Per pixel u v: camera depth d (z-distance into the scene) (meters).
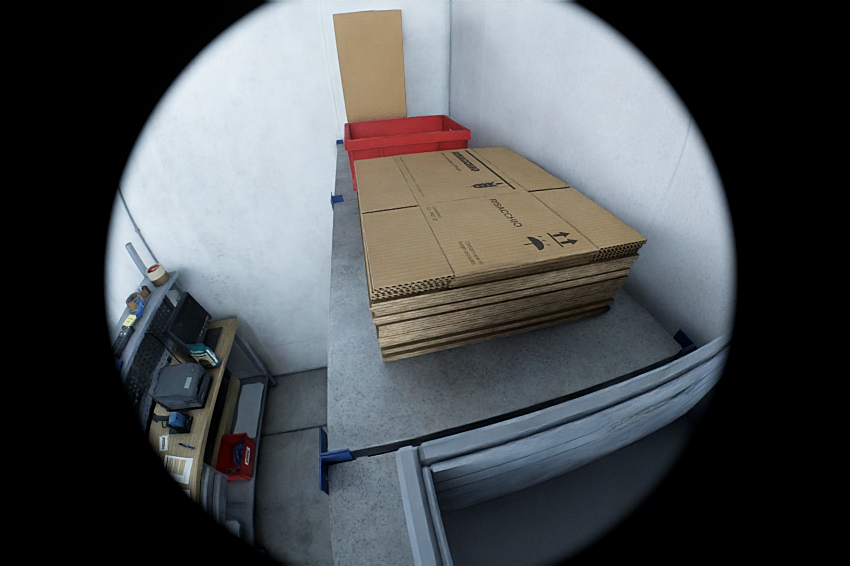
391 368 0.419
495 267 0.341
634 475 0.273
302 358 2.498
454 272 0.337
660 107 0.396
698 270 0.397
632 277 0.542
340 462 0.327
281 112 1.272
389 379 0.405
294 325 2.210
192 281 1.738
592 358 0.417
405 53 1.229
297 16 1.024
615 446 0.259
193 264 1.663
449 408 0.370
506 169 0.599
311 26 1.068
